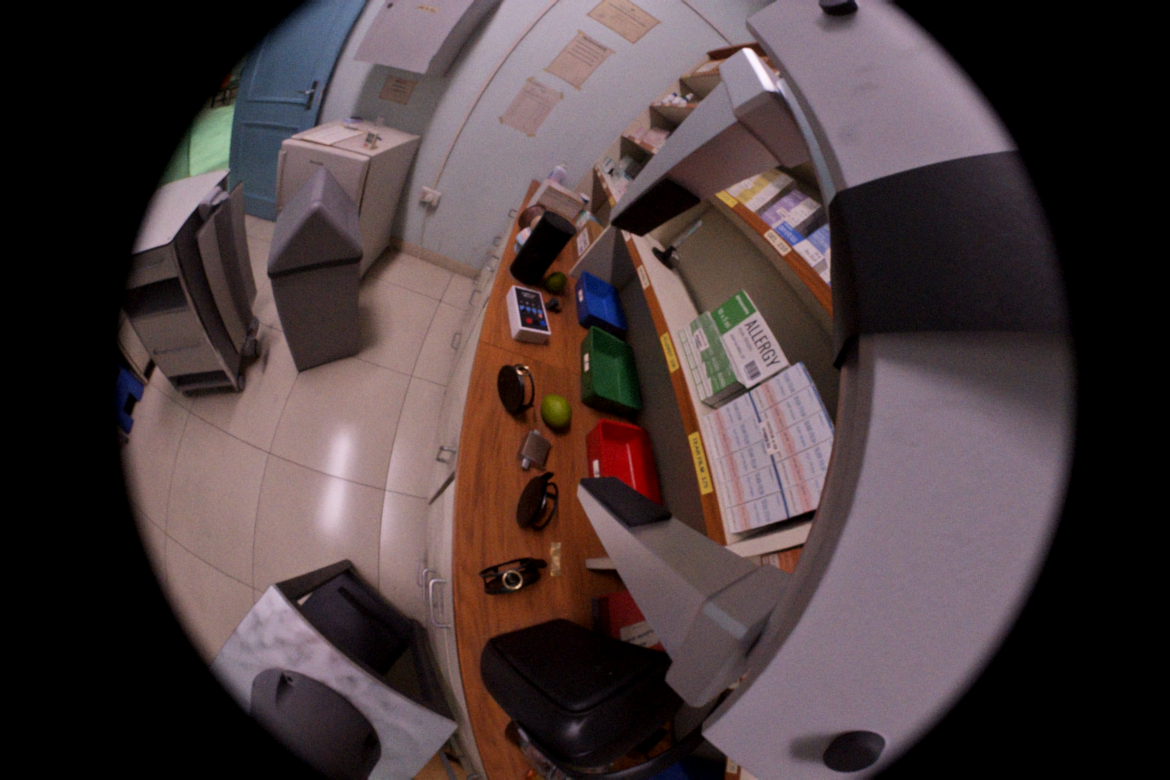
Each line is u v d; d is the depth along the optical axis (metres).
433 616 0.321
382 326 1.201
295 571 0.428
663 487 0.593
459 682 0.242
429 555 0.638
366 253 1.089
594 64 0.725
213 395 0.366
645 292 0.524
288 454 0.626
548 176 1.215
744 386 0.358
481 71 0.666
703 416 0.369
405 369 1.203
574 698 0.132
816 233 0.338
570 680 0.161
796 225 0.366
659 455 0.633
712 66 0.582
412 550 0.831
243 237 0.299
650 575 0.050
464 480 0.387
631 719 0.118
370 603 0.519
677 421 0.620
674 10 0.400
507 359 0.565
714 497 0.296
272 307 0.724
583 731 0.098
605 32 0.555
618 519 0.067
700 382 0.394
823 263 0.268
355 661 0.157
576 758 0.074
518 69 0.703
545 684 0.155
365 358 1.068
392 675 0.433
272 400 0.637
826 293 0.237
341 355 0.950
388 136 0.707
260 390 0.596
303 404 0.756
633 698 0.138
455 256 1.631
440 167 1.081
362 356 1.060
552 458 0.515
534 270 0.685
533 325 0.607
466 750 0.164
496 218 1.458
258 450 0.514
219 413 0.381
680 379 0.396
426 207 1.245
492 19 0.401
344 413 0.894
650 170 0.066
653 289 0.506
